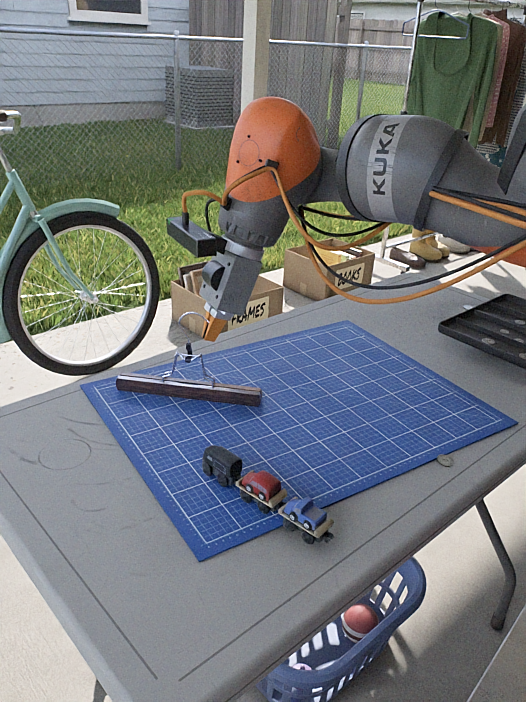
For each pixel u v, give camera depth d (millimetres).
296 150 834
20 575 1588
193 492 819
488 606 1582
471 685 1385
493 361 1212
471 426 996
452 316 1274
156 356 1154
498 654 641
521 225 607
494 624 1515
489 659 1446
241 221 874
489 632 1512
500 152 3992
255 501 799
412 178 728
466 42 3318
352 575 712
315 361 1164
